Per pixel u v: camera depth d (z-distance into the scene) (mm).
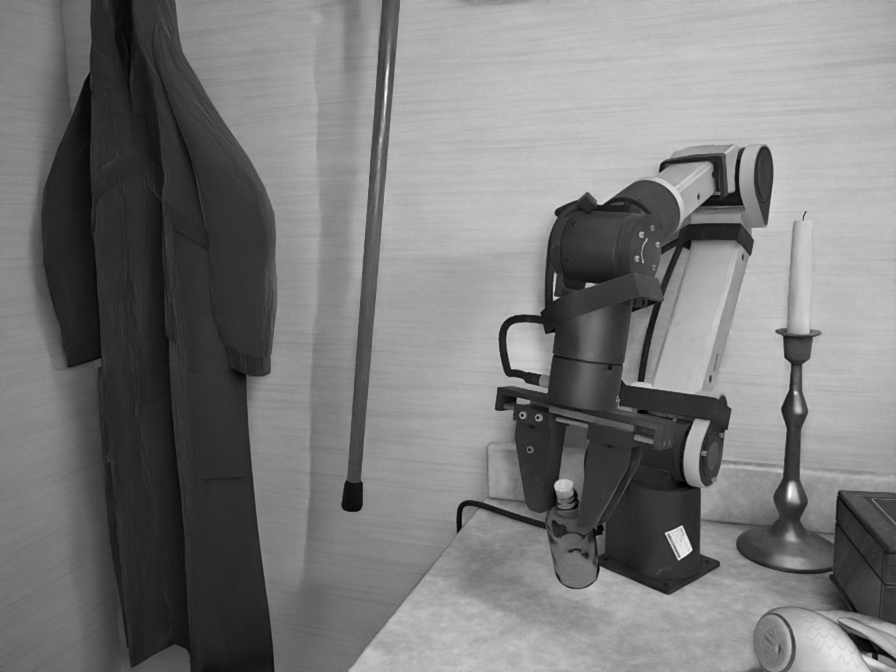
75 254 1031
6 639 1032
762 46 801
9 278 1021
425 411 993
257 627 1044
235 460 1002
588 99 868
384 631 639
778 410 849
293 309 1036
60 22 1088
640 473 718
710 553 773
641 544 719
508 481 923
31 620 1069
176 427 976
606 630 633
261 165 1019
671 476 700
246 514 1023
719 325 741
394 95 943
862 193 791
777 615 508
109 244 966
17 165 1027
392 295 984
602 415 586
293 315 1037
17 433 1039
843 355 819
